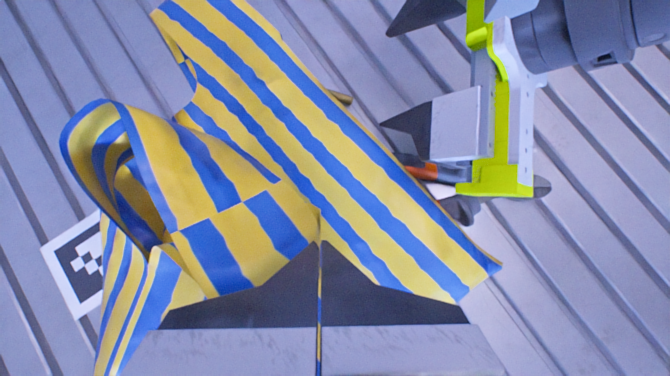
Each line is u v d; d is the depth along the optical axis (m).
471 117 0.151
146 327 0.164
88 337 0.248
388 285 0.204
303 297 0.079
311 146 0.221
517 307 0.241
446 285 0.197
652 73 0.269
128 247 0.181
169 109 0.289
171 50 0.283
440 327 0.067
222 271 0.126
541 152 0.260
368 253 0.210
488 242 0.249
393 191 0.201
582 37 0.119
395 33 0.231
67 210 0.263
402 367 0.058
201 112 0.264
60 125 0.276
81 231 0.260
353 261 0.216
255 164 0.164
